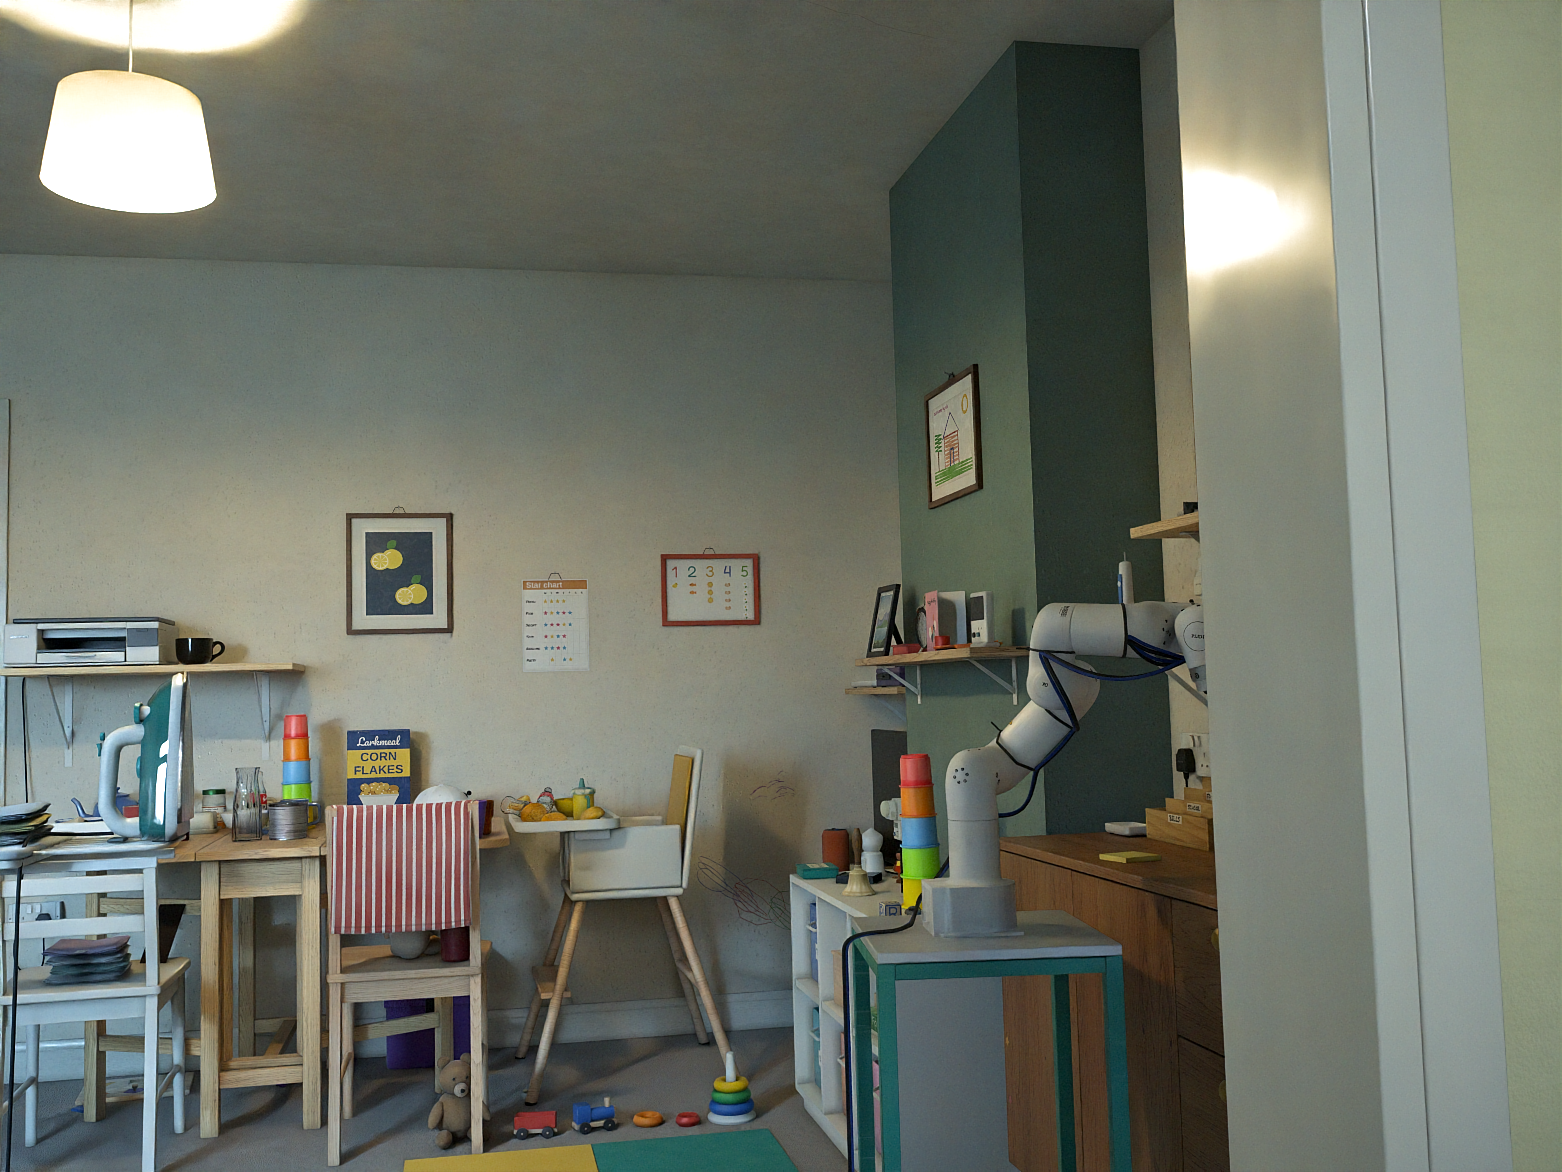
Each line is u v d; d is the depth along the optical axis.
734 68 3.408
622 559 4.959
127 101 2.790
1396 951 0.847
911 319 4.075
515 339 4.944
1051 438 3.242
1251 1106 0.979
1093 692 2.324
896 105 3.650
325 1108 4.089
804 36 3.251
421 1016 4.179
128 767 4.596
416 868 3.643
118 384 4.679
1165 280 3.247
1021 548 3.289
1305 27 0.903
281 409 4.773
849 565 5.117
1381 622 0.862
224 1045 3.910
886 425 5.184
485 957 3.833
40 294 4.653
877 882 3.801
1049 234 3.280
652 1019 4.846
